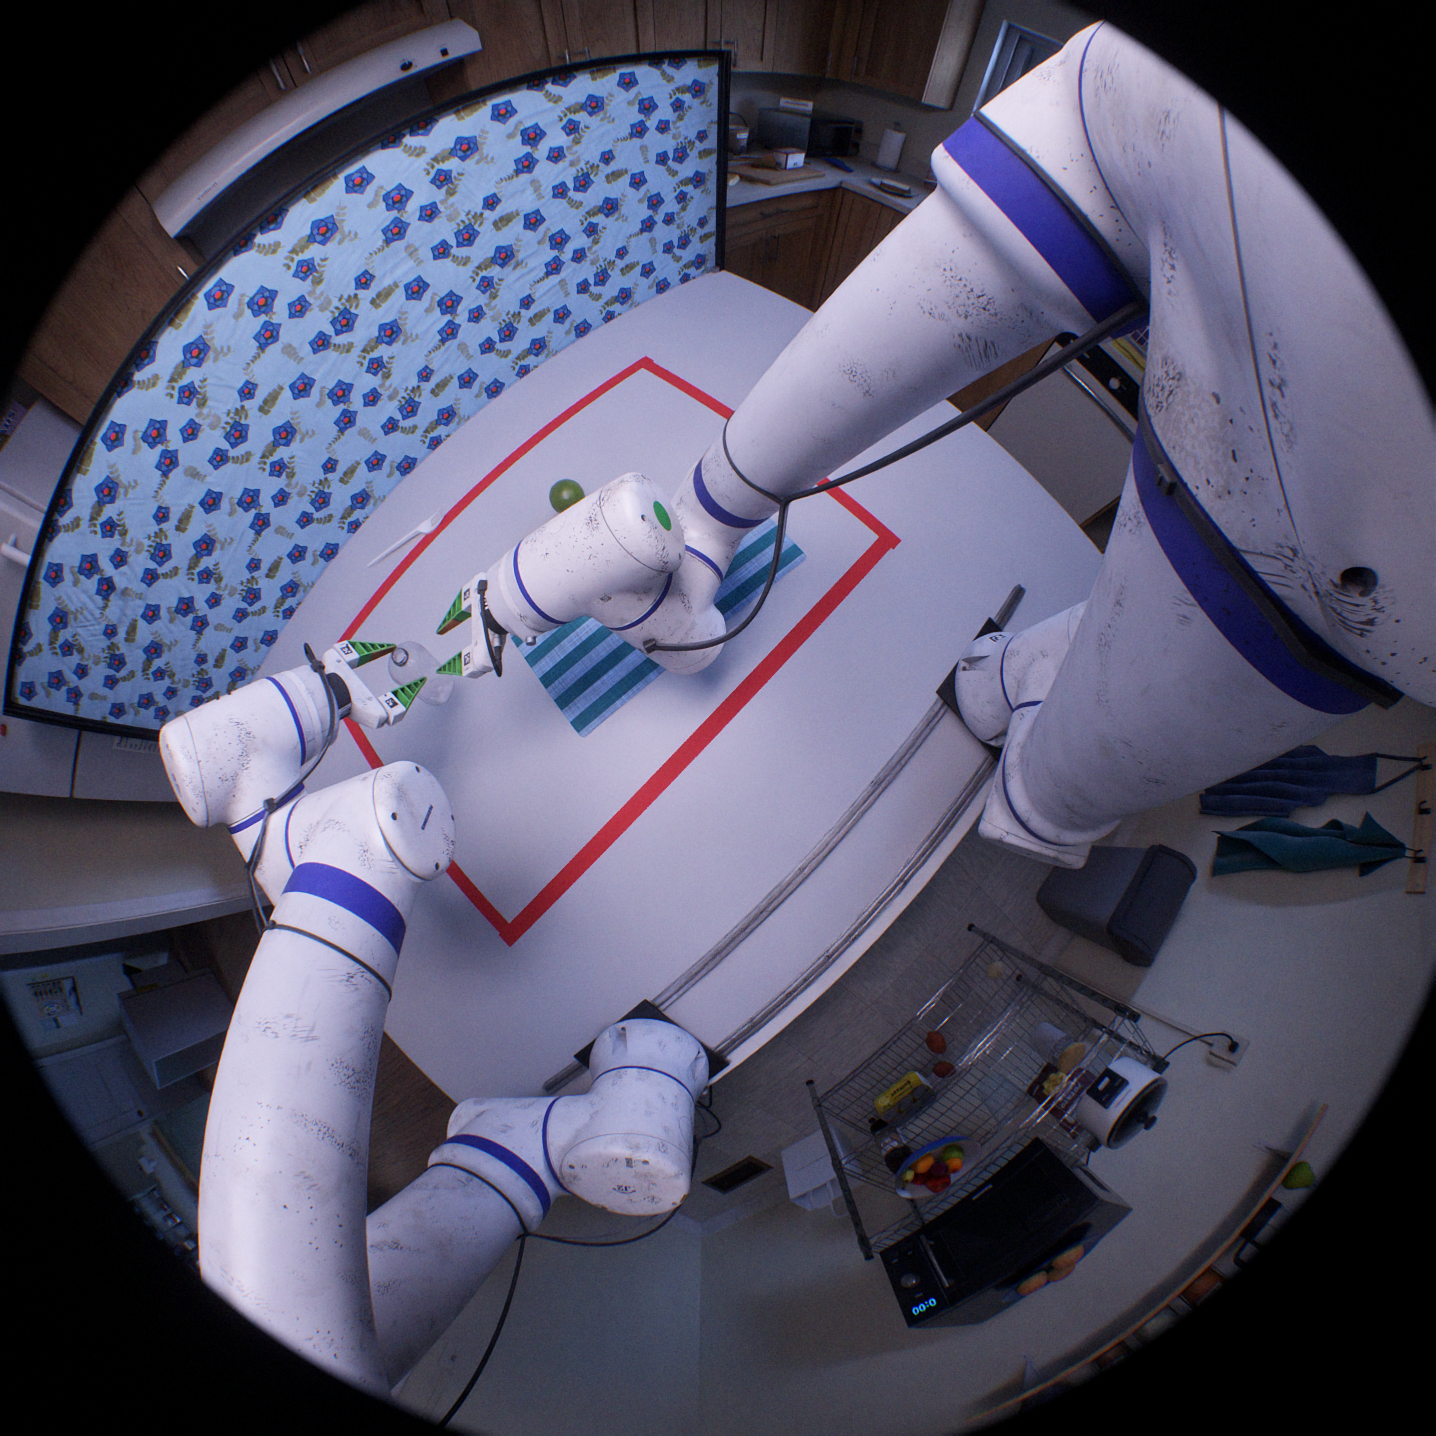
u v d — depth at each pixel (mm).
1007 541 754
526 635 422
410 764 302
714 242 785
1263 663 53
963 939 1360
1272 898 489
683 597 456
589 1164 303
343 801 256
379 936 204
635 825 667
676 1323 457
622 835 665
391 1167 1058
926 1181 669
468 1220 173
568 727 689
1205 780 111
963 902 1383
